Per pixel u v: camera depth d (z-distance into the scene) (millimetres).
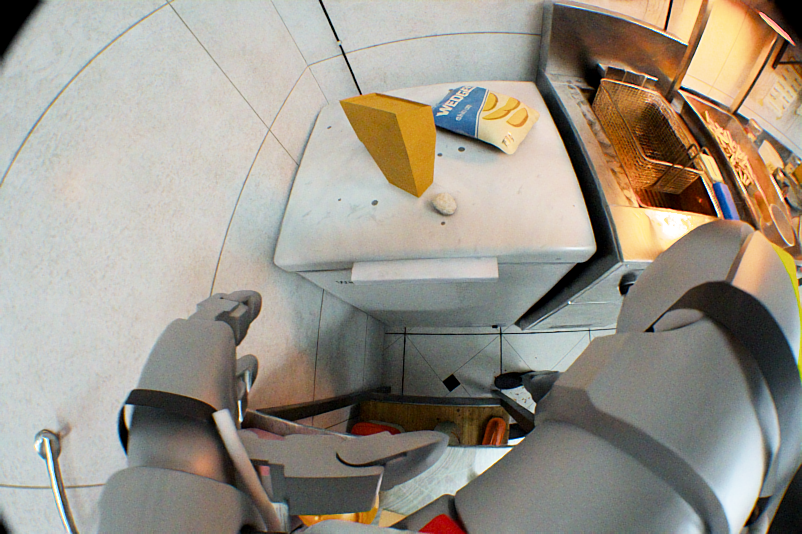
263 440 78
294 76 484
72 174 101
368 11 384
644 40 244
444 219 411
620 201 325
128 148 169
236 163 371
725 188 179
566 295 542
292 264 465
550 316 711
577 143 393
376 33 447
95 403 132
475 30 422
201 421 57
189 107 244
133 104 152
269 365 470
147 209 219
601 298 508
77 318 126
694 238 50
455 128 424
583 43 330
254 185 425
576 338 1053
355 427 762
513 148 400
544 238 367
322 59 512
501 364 1102
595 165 351
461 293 618
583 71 403
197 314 104
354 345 899
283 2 322
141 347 212
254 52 335
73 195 109
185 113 241
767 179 197
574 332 1063
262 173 443
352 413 845
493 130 390
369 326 1053
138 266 213
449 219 409
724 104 268
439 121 433
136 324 208
